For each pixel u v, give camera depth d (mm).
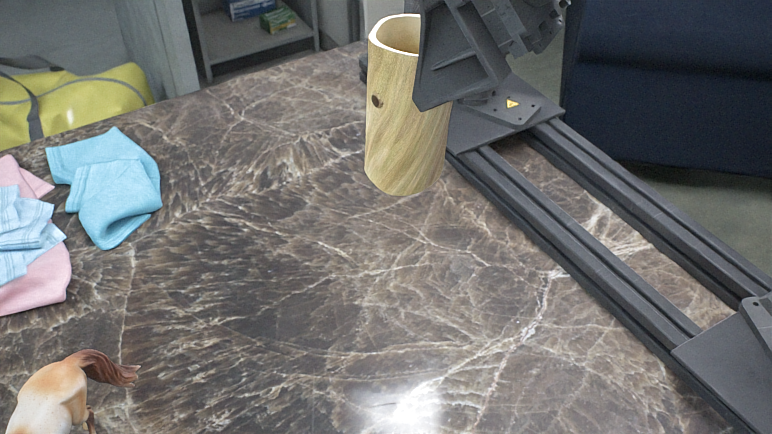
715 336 778
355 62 1277
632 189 972
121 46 2833
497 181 976
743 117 1877
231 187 1036
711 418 759
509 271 913
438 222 979
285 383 796
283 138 1118
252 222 983
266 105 1183
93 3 3096
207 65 2586
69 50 2815
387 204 1006
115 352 829
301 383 796
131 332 849
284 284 901
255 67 2711
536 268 916
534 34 435
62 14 3028
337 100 1192
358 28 2428
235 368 811
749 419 705
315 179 1047
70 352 829
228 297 887
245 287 898
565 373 802
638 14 1708
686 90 1851
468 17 432
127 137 1102
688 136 1957
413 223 978
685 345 770
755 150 1946
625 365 808
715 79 1811
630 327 837
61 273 904
